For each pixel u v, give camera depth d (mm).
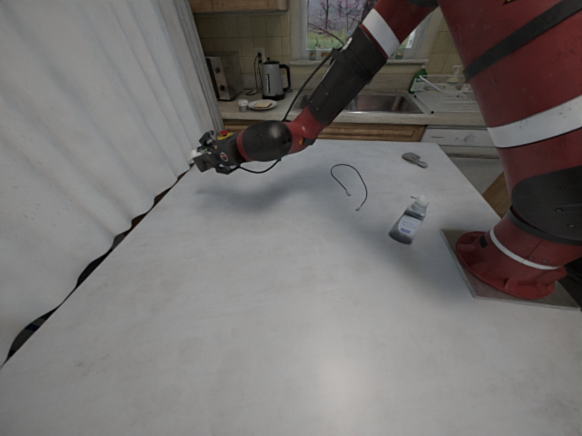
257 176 895
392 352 412
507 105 226
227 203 766
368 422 342
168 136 820
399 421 342
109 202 619
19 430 348
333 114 487
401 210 713
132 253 609
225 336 441
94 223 591
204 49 1545
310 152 1044
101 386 387
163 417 354
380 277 531
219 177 897
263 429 340
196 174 920
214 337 440
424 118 1116
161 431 342
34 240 467
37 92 446
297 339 433
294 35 1395
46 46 465
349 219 688
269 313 473
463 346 417
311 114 502
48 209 477
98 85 564
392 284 517
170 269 566
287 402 363
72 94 509
